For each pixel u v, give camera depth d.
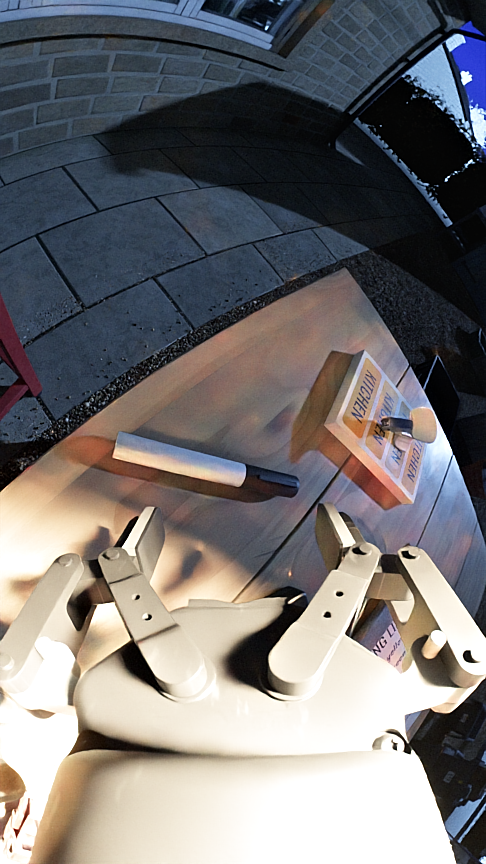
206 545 0.195
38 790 0.078
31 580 0.135
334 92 1.372
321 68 1.037
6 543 0.132
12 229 0.739
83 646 0.140
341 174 2.149
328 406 0.272
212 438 0.211
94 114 0.808
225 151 1.390
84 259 0.886
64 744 0.109
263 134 1.684
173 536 0.185
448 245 3.656
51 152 0.821
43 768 0.091
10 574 0.129
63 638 0.069
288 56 0.860
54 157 0.830
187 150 1.236
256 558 0.211
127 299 0.953
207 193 1.232
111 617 0.154
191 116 1.198
